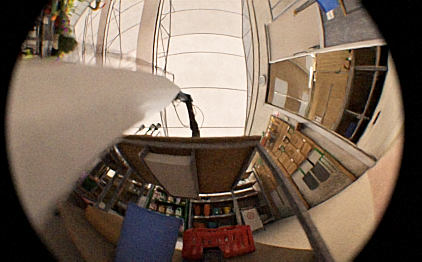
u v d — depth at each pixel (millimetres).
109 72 51
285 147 1076
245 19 1260
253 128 2413
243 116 3079
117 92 54
